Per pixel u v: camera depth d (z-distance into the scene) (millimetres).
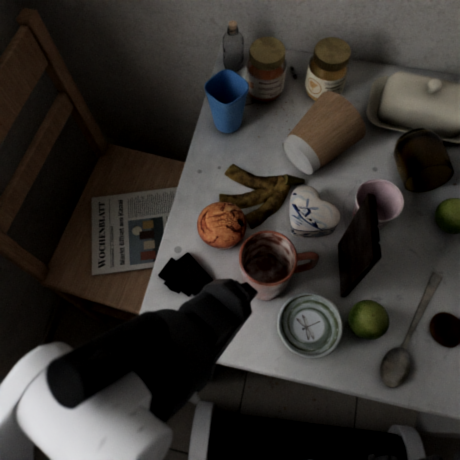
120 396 323
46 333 1372
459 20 769
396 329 669
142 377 354
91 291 1010
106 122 1310
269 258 714
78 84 1175
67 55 1081
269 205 753
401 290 693
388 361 648
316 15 824
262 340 668
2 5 927
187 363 383
